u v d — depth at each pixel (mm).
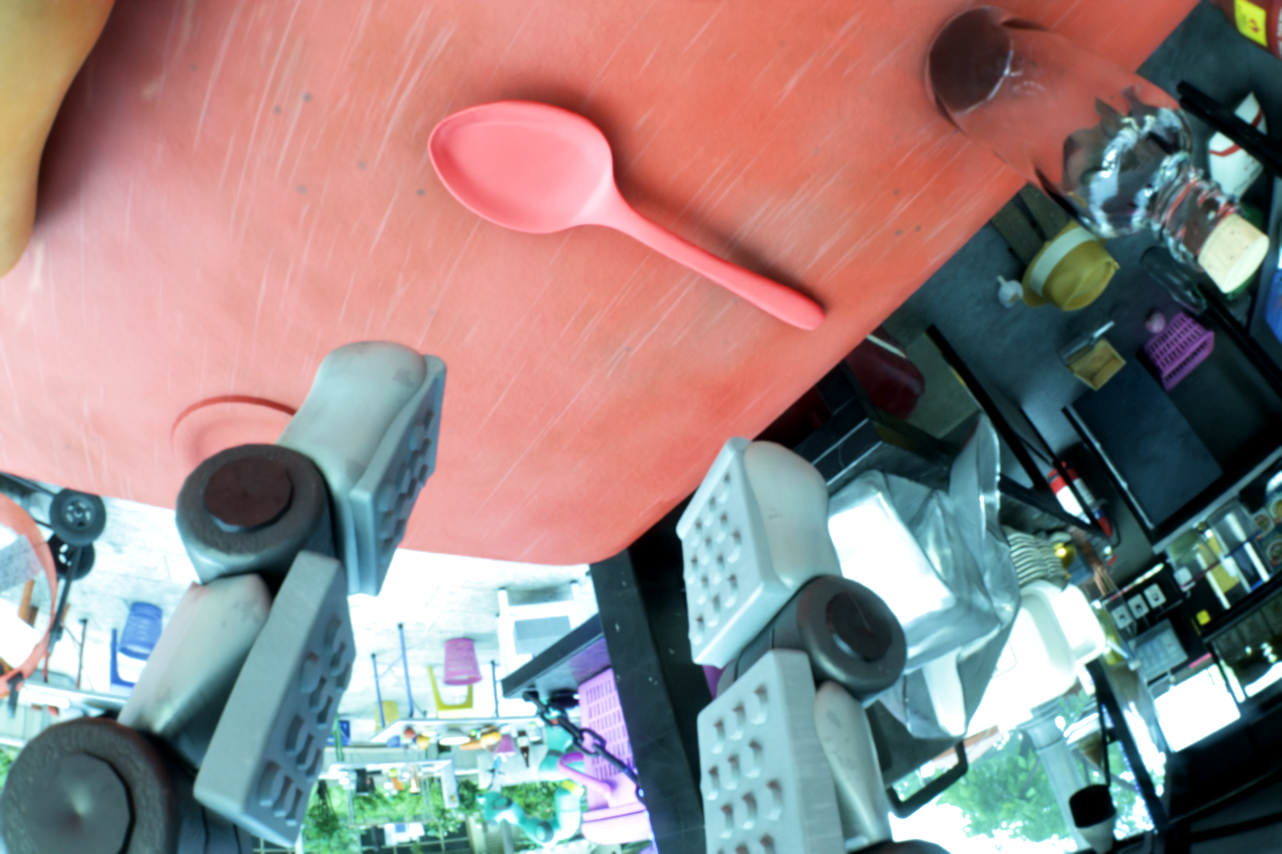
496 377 190
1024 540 562
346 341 161
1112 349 1375
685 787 329
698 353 206
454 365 181
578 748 511
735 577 55
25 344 116
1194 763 1327
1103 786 1019
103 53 74
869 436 354
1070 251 977
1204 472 1274
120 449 162
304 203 123
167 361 143
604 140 127
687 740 347
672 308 185
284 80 98
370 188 126
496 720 2565
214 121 98
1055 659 439
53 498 1178
